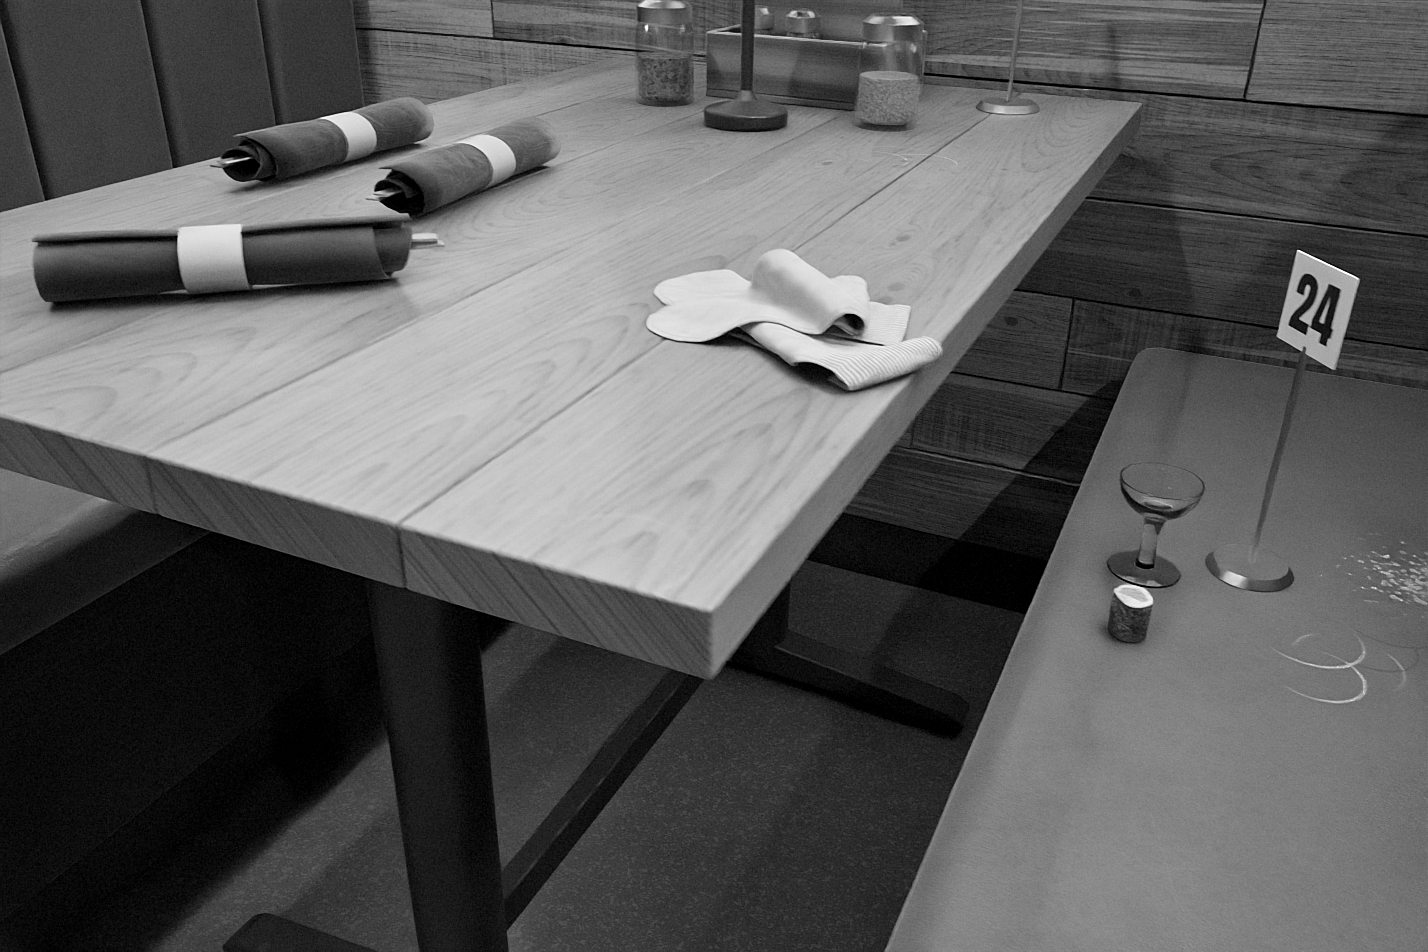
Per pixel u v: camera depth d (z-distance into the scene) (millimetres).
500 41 1737
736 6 1563
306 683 1473
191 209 889
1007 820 727
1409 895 678
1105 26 1384
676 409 574
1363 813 736
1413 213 1330
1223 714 821
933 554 1780
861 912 1252
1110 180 1454
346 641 1480
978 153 1102
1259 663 875
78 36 1379
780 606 1546
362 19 1823
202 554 1233
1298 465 1169
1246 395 1324
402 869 1296
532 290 731
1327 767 774
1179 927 655
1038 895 674
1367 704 833
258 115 1645
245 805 1381
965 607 1772
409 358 629
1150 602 886
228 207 895
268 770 1434
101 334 655
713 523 475
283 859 1307
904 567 1812
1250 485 1129
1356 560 1008
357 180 976
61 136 1385
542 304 708
